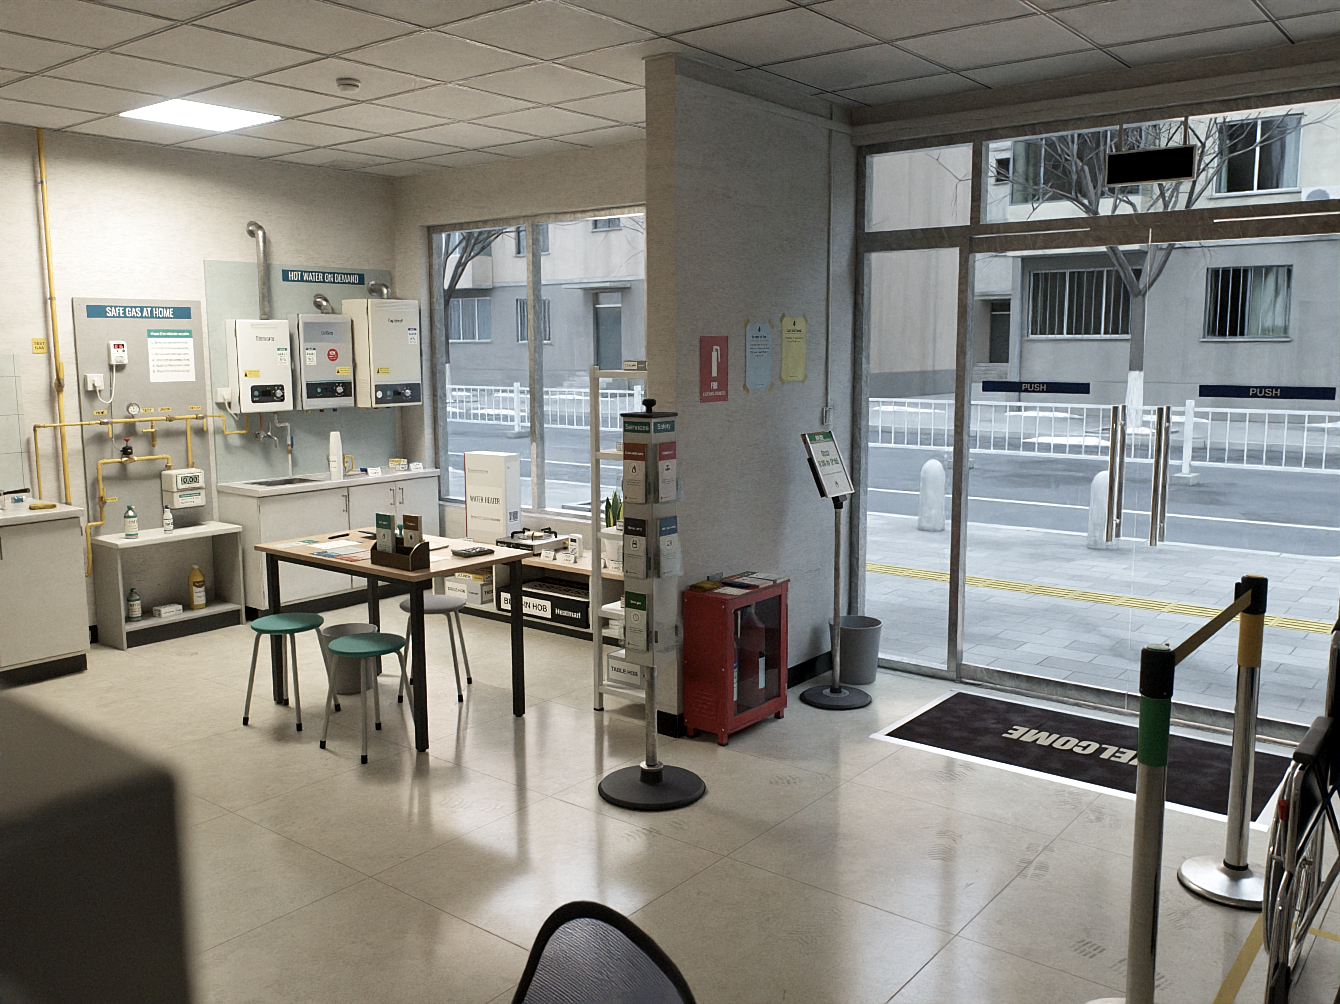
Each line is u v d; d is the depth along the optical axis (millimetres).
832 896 3394
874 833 3827
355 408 7552
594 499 4982
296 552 4959
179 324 6549
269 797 4154
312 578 6891
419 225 7557
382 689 5446
